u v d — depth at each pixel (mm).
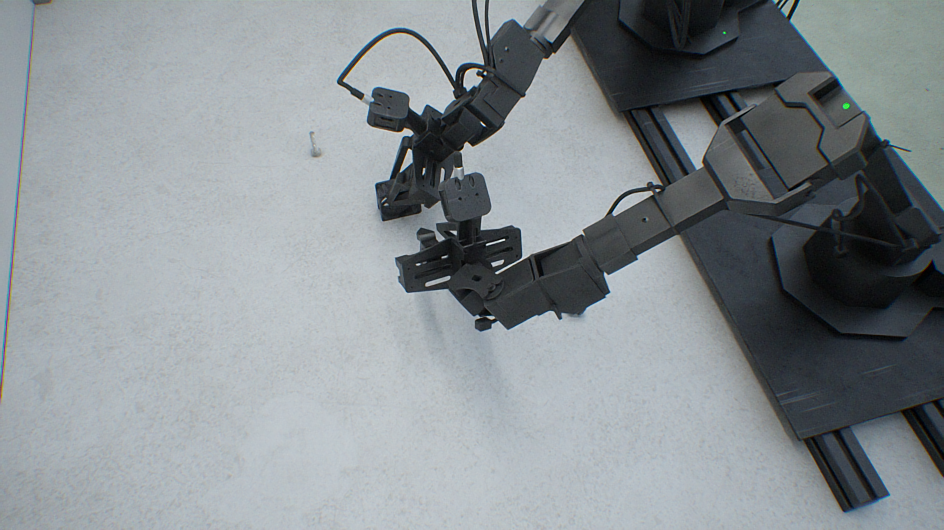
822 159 594
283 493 794
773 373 848
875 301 882
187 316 914
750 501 808
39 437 819
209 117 1110
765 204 613
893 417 872
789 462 835
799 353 865
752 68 1153
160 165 1052
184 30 1222
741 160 634
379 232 999
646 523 790
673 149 1058
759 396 881
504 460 824
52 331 895
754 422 862
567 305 707
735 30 1192
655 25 1188
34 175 1033
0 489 785
